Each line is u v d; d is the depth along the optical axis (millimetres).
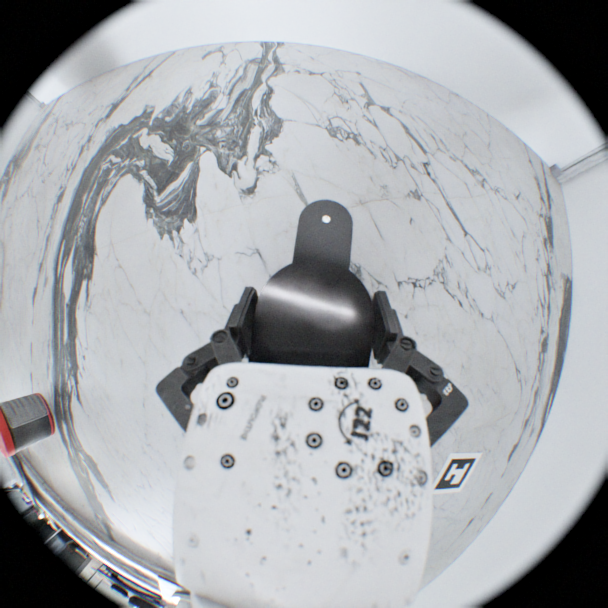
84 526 134
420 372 98
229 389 81
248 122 174
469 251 172
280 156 172
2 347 158
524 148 182
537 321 171
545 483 114
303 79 177
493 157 178
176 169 171
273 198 171
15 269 164
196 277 168
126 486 158
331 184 172
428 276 170
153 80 177
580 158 112
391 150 175
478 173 176
